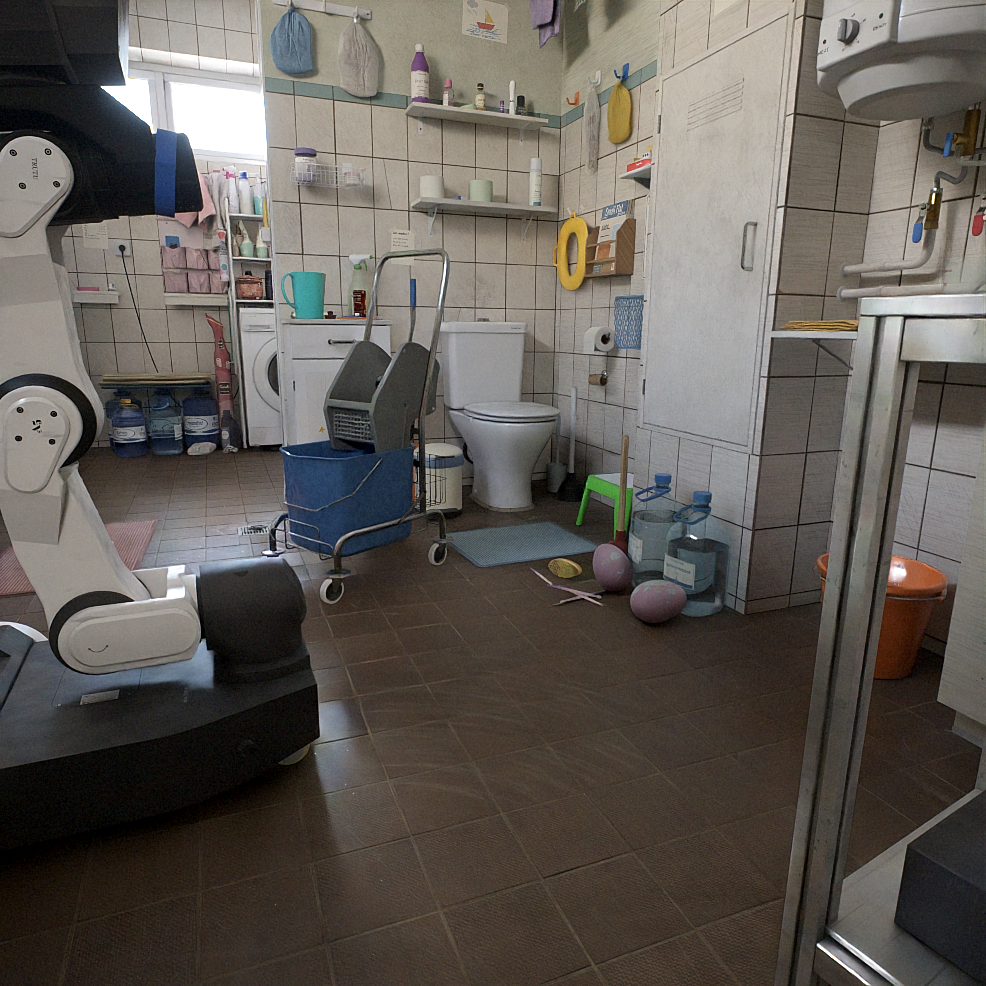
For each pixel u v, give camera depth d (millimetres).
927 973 708
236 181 4475
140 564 2339
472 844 1090
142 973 867
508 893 996
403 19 2966
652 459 2332
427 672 1630
